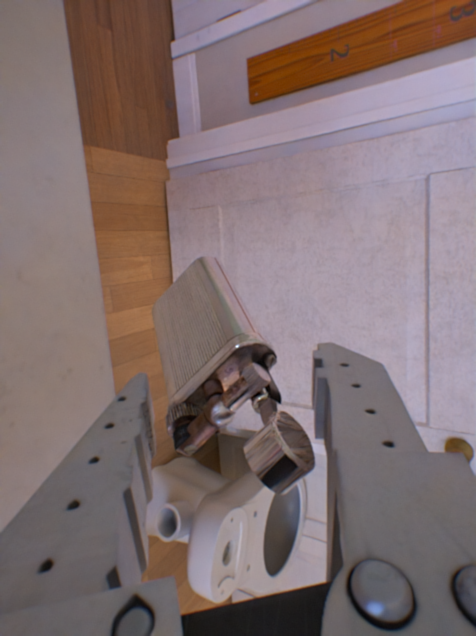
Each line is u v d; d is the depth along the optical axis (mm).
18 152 210
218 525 1026
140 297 1360
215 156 1345
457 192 974
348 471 54
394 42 1097
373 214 1082
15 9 208
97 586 52
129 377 1325
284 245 1228
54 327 228
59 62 228
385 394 87
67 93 233
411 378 1089
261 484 1249
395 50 1098
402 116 1048
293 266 1222
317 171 1144
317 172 1144
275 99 1310
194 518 1104
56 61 227
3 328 205
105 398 258
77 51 1147
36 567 55
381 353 1120
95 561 55
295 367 1264
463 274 990
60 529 60
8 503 209
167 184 1429
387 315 1098
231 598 1871
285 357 1278
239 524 1106
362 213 1096
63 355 233
